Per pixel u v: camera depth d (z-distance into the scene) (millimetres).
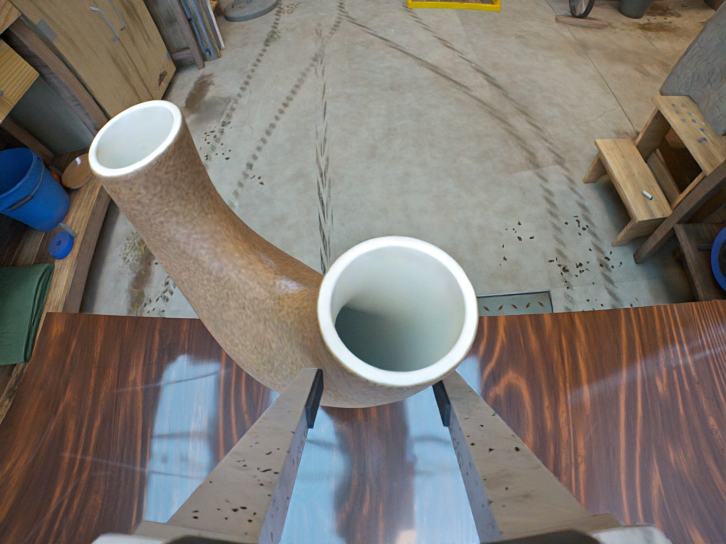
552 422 384
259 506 74
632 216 1242
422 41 2067
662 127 1236
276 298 189
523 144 1663
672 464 345
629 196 1223
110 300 1395
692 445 352
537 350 422
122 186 138
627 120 1758
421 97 1818
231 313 204
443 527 341
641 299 1306
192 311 1363
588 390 396
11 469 369
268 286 193
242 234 201
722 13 1009
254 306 194
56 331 451
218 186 1620
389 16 2231
